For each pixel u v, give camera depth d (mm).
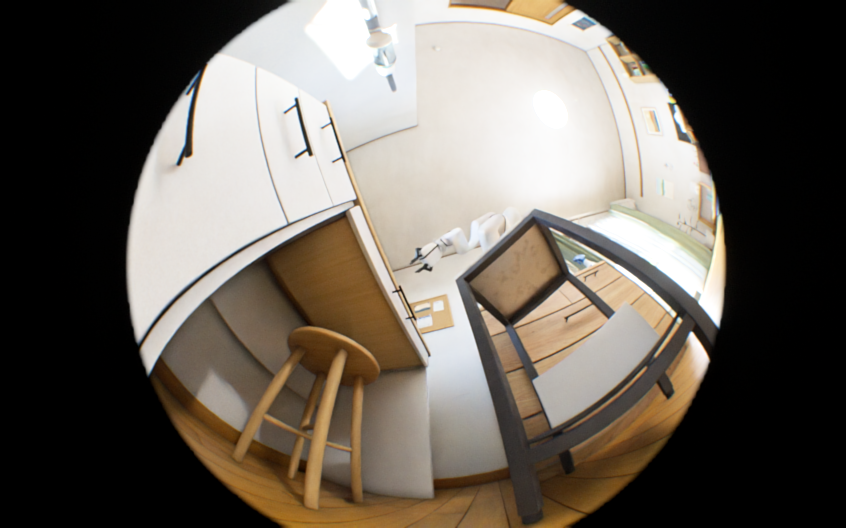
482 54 1138
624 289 519
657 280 102
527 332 615
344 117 934
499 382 234
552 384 200
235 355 323
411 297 1846
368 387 710
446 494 261
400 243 2367
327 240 472
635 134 974
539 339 565
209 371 189
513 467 109
